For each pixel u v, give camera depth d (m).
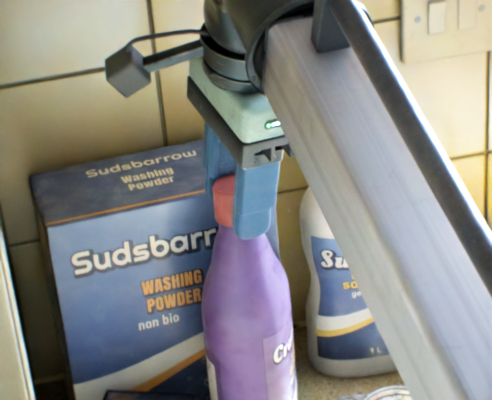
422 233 0.674
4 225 1.146
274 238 1.083
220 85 0.904
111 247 1.042
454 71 1.188
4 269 0.529
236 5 0.814
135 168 1.093
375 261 0.681
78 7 1.069
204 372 1.126
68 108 1.108
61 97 1.102
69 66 1.091
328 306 1.167
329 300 1.164
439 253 0.666
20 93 1.091
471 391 0.613
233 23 0.827
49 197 1.061
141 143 1.142
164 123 1.141
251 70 0.807
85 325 1.069
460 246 0.670
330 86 0.742
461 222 0.624
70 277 1.044
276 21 0.775
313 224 1.126
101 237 1.036
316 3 0.739
